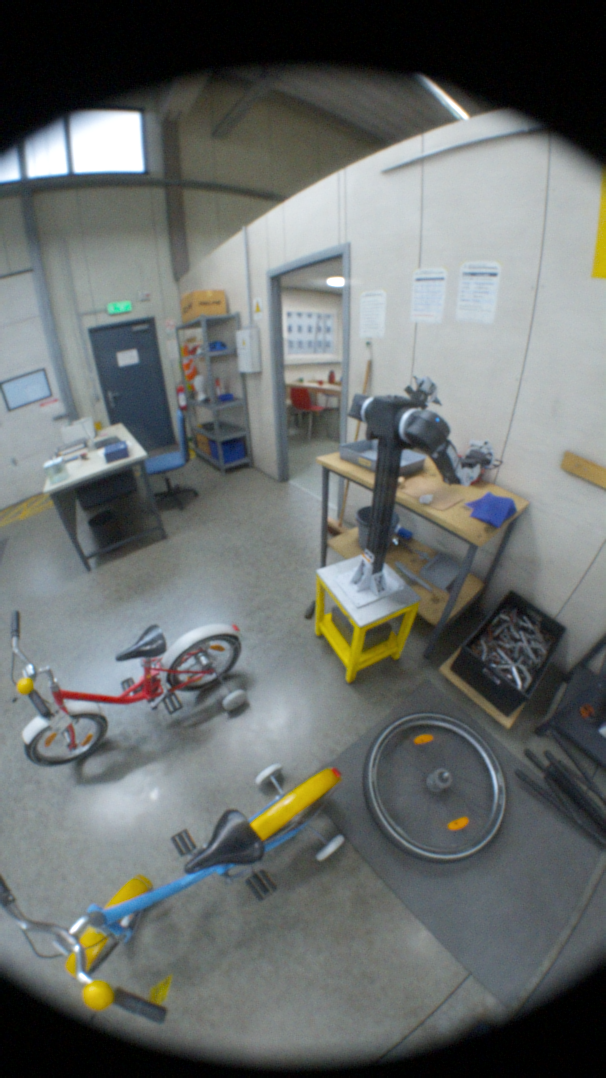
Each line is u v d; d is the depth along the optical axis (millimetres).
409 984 460
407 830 891
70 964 313
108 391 3644
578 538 1089
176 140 1820
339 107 2032
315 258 1519
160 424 4409
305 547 2318
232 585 2018
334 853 855
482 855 764
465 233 835
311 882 775
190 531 2553
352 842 878
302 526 2545
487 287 918
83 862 749
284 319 4463
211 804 1004
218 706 1360
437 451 776
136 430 4225
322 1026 375
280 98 1730
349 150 2819
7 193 1301
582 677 1139
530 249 689
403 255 1115
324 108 2022
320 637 1673
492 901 624
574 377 836
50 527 2801
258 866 822
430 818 914
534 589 1378
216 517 2715
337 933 627
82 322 2861
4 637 1624
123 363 3548
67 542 2535
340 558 2204
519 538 1365
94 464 1964
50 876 673
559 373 879
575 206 463
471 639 1273
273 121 2098
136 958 513
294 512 2729
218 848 543
